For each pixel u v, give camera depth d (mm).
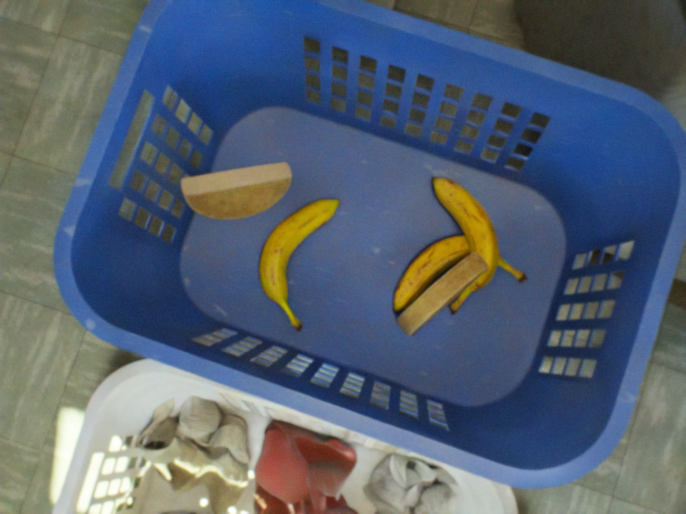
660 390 1435
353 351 1133
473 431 970
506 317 1133
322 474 1378
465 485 1281
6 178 1511
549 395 1016
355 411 854
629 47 1058
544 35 1384
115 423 1240
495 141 1495
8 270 1491
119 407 1232
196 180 1090
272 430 1423
